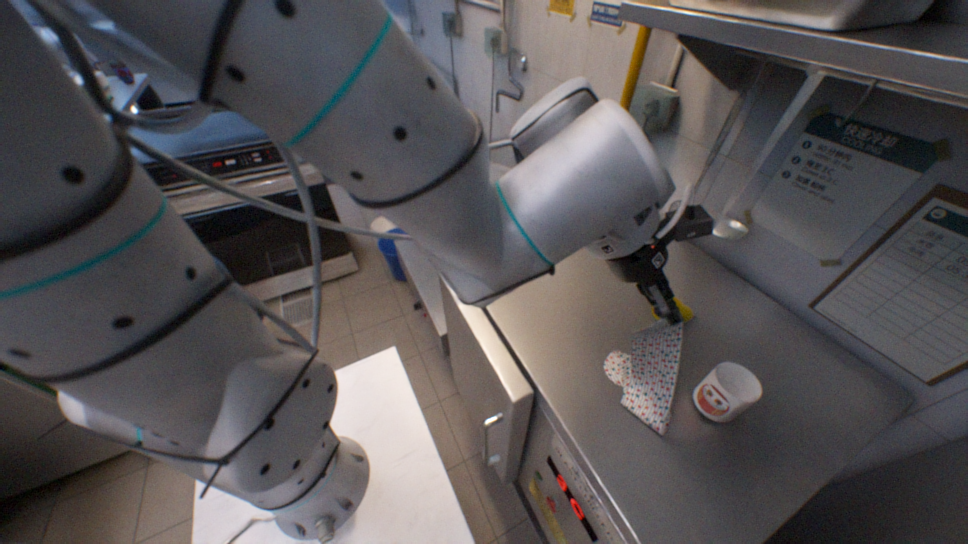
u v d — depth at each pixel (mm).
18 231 135
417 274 1670
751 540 500
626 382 670
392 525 549
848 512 643
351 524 550
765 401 653
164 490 1349
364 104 179
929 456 633
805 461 578
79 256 152
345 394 706
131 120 180
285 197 1706
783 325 785
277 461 286
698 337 758
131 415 211
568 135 273
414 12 2404
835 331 760
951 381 624
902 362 672
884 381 687
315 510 501
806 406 647
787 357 724
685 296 846
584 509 657
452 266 303
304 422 309
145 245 175
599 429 612
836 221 695
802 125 695
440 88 211
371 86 177
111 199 155
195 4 136
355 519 554
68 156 143
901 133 581
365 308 2026
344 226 316
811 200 721
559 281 878
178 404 218
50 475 1220
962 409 623
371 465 612
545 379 681
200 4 137
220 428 246
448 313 967
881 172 616
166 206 193
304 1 150
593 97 317
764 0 469
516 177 288
